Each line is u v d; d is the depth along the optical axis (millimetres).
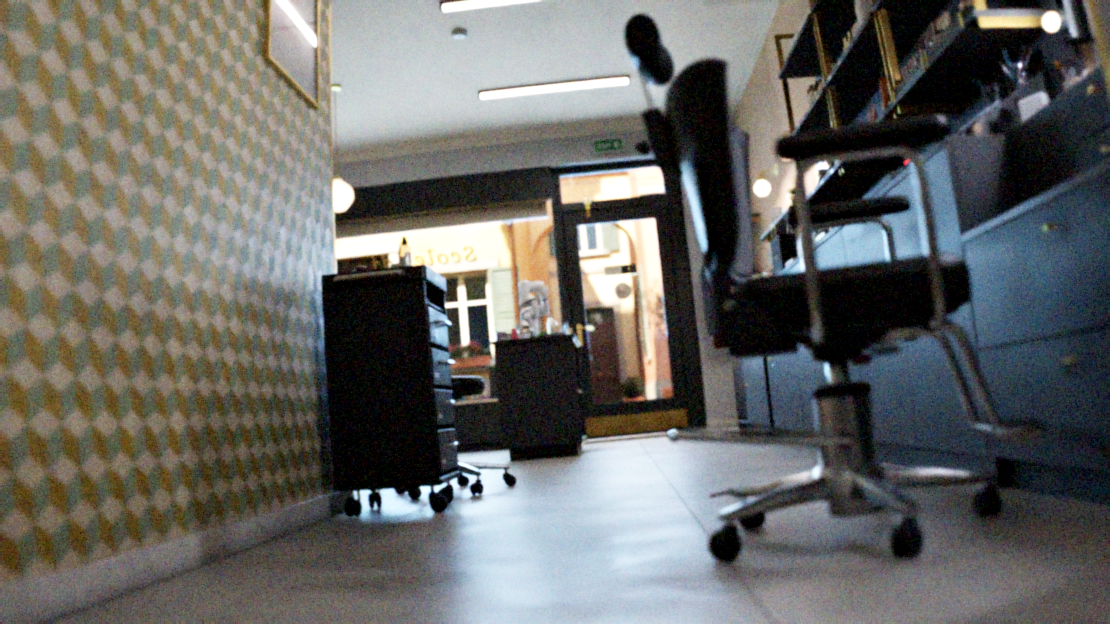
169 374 1803
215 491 1960
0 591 1119
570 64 6351
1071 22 1944
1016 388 1727
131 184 1697
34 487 1265
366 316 2781
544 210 7872
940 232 2096
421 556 1844
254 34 2459
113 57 1633
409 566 1721
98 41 1572
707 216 1569
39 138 1363
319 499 2667
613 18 5610
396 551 1939
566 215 7891
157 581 1608
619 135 7820
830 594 1143
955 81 2553
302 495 2546
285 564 1816
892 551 1308
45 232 1373
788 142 1385
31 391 1293
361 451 2725
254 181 2407
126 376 1617
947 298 1375
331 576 1644
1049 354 1567
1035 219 1577
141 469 1631
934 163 2082
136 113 1730
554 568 1586
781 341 1593
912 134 1325
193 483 1853
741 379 5782
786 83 4444
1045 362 1586
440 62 6079
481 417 7388
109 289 1582
